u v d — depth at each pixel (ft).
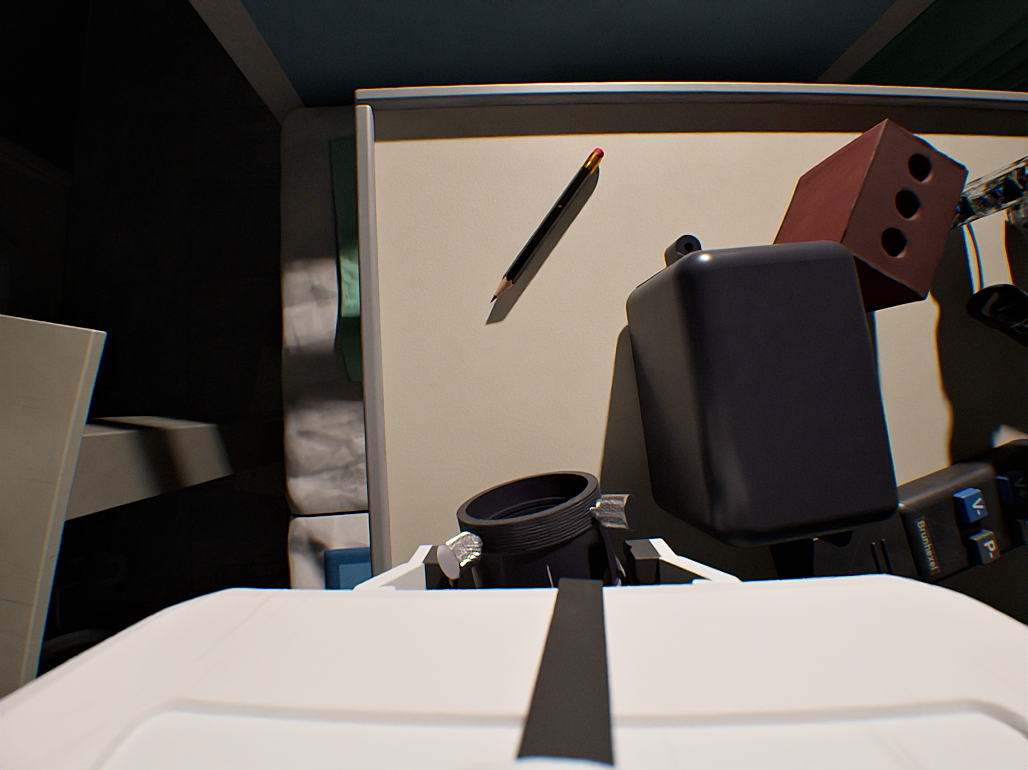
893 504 0.418
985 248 0.690
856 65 1.648
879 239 0.498
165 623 0.263
